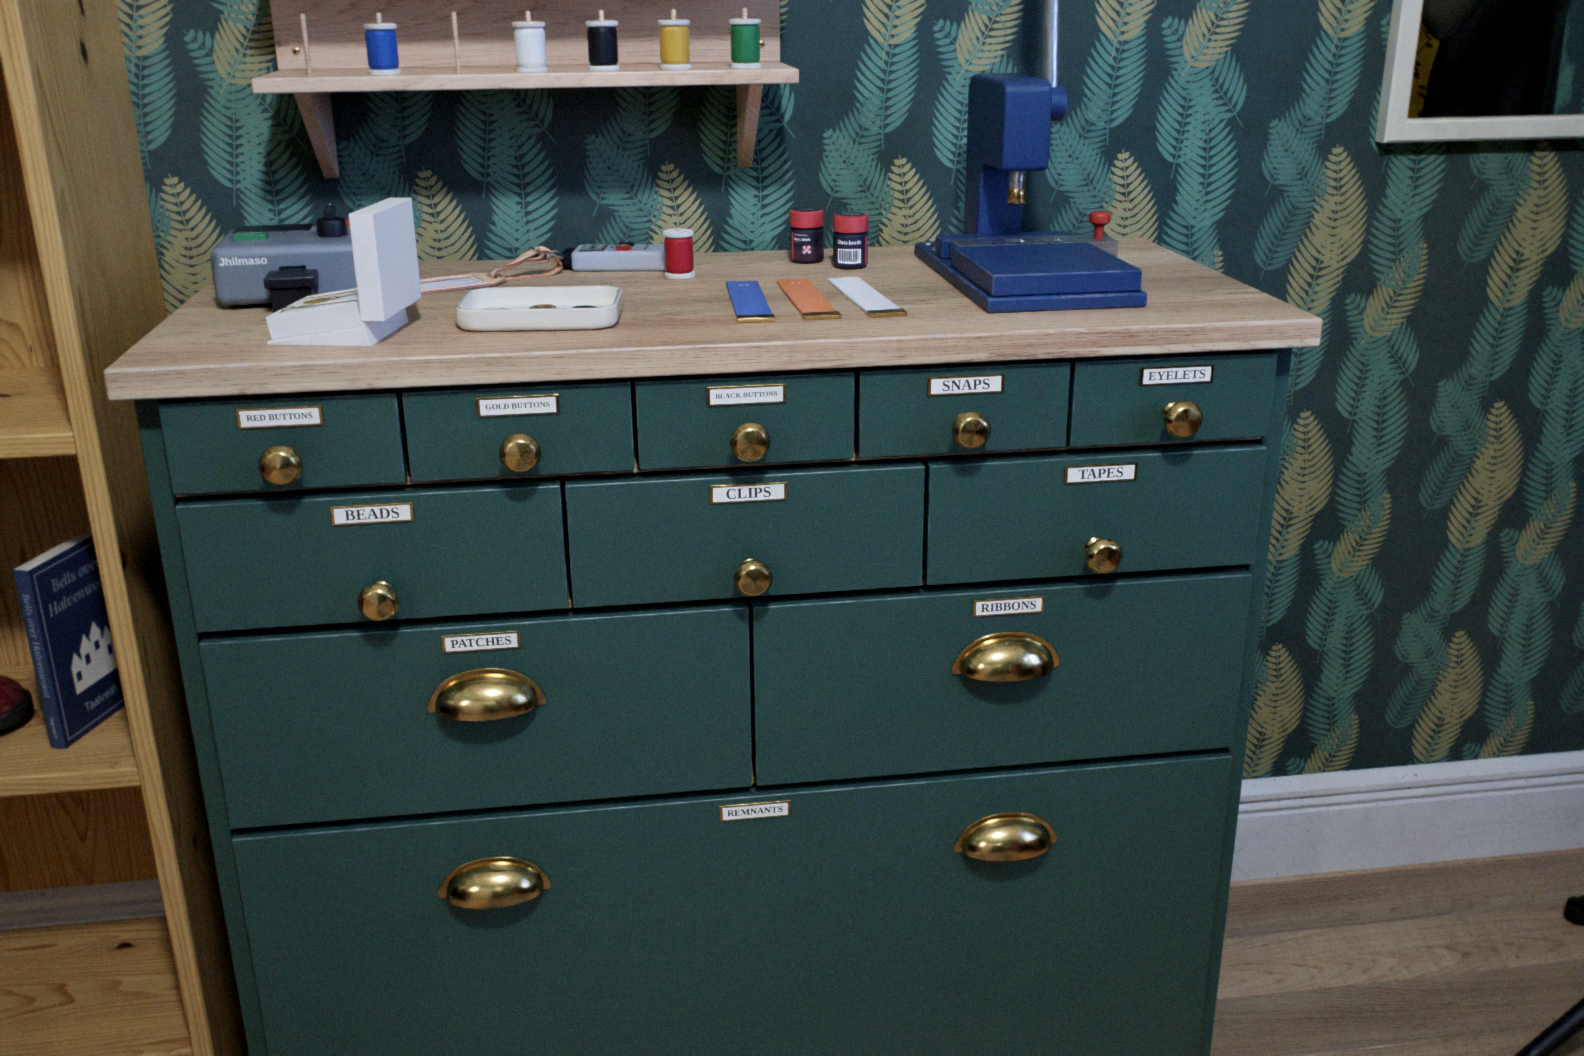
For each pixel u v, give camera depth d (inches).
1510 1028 67.94
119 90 56.66
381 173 60.59
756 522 49.89
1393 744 78.31
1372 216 67.53
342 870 52.33
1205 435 51.16
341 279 52.82
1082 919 57.86
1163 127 64.65
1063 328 48.73
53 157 49.16
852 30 61.28
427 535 48.37
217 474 46.64
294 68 58.30
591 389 47.42
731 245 63.74
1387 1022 68.41
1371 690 76.87
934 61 62.21
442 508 48.11
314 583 48.39
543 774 52.13
